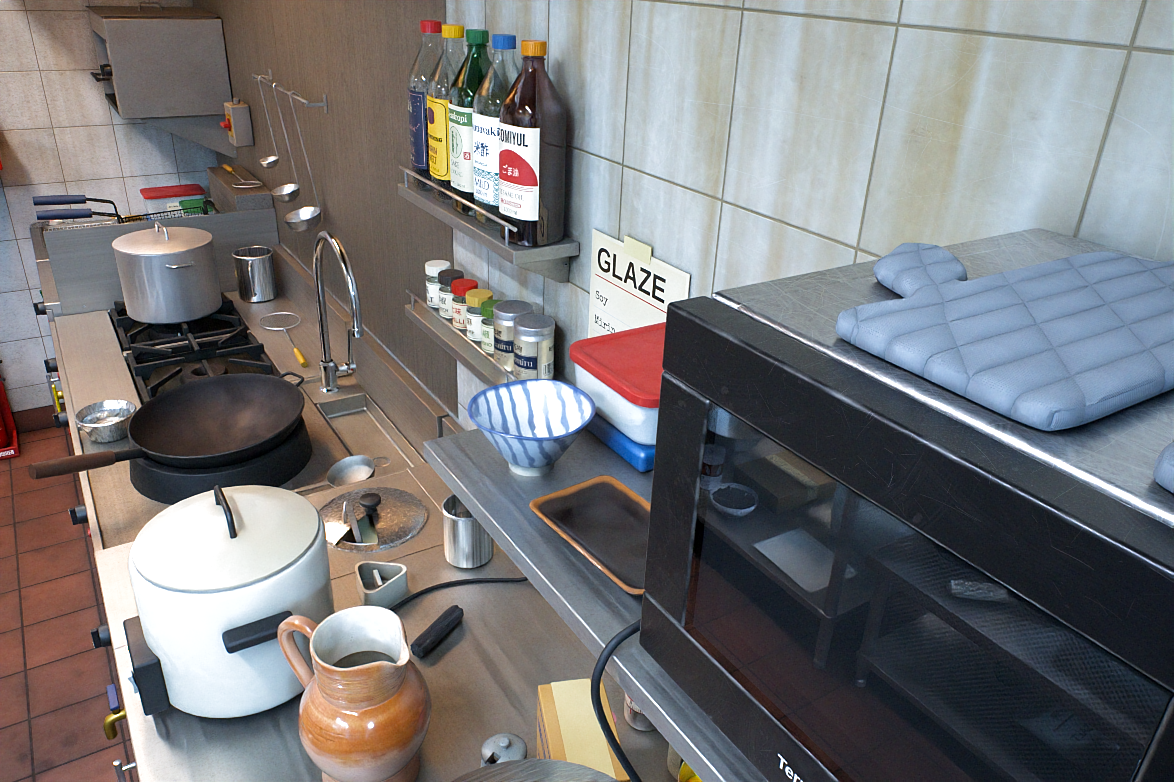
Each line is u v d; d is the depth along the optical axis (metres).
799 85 0.854
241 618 1.137
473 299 1.451
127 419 1.987
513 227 1.203
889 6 0.750
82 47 3.167
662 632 0.571
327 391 2.254
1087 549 0.308
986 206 0.712
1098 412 0.365
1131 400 0.378
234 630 1.130
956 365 0.388
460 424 1.826
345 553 1.583
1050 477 0.335
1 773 2.119
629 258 1.159
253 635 1.124
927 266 0.517
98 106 3.265
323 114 2.185
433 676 1.323
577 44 1.166
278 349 2.460
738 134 0.941
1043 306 0.462
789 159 0.885
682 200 1.045
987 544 0.343
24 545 2.912
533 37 1.258
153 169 3.447
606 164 1.167
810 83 0.842
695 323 0.473
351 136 2.035
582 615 0.649
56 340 2.485
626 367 0.855
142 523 1.723
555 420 0.852
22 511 3.083
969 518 0.348
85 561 2.850
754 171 0.932
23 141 3.182
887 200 0.794
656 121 1.057
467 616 1.445
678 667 0.563
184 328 2.480
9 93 3.105
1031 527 0.325
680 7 0.977
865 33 0.777
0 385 3.414
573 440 0.799
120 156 3.368
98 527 1.687
